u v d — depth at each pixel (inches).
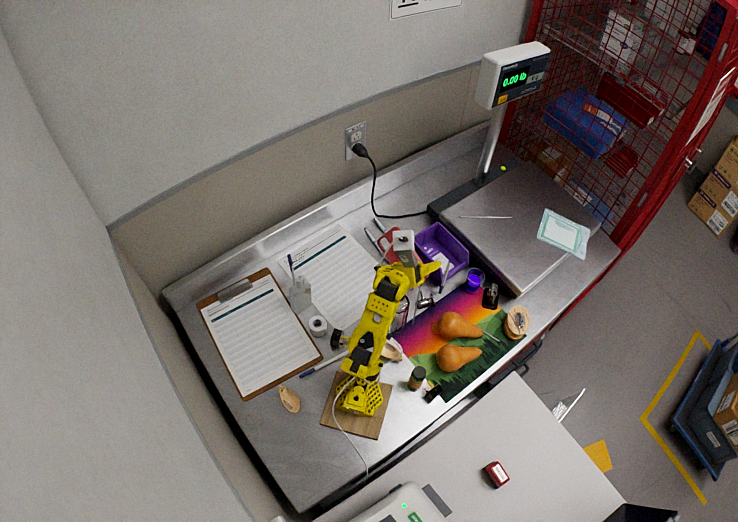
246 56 29.67
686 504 58.36
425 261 45.46
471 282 43.46
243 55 29.43
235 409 38.59
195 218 39.19
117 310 22.01
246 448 41.42
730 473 59.82
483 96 36.87
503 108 40.70
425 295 45.24
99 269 22.48
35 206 14.43
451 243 46.31
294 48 31.74
